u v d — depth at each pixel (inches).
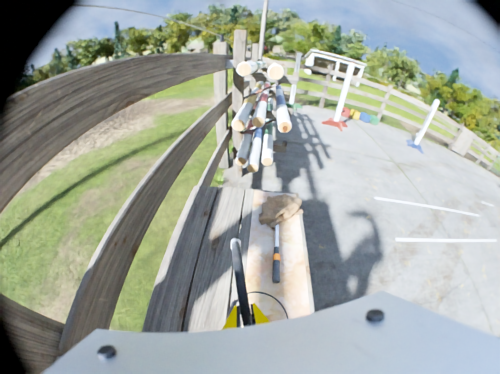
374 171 99.18
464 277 52.53
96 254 12.18
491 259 60.96
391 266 54.68
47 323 5.75
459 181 126.48
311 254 55.29
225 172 79.54
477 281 51.05
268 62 156.01
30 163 4.75
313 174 86.41
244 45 39.53
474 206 98.54
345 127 152.75
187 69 23.76
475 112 932.47
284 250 26.77
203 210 30.36
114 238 14.53
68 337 6.87
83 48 1100.89
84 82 7.18
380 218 70.72
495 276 52.90
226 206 31.63
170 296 19.81
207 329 18.00
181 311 18.84
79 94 7.19
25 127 3.72
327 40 1745.53
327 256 55.36
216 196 34.13
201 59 27.76
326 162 96.95
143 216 19.96
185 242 25.58
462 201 98.60
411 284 50.12
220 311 19.72
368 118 181.28
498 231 81.94
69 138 7.63
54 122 5.87
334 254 56.12
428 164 132.91
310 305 21.49
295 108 166.47
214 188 34.60
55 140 6.40
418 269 54.47
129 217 17.05
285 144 67.02
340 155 106.33
